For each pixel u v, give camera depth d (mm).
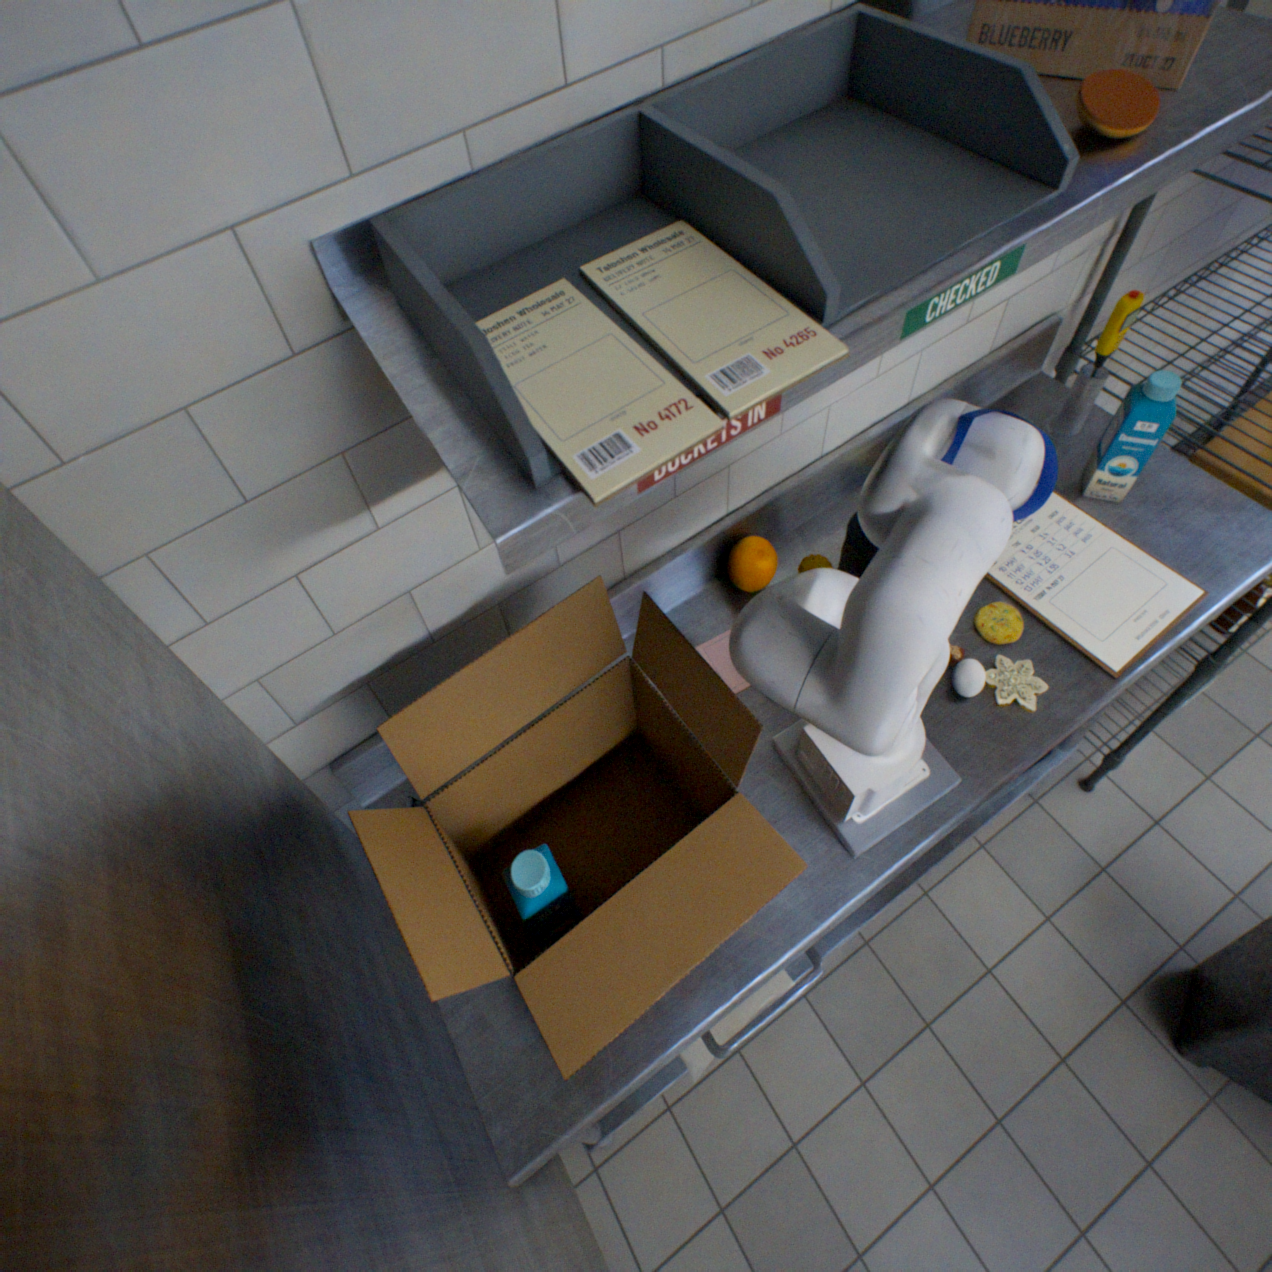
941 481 576
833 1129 1528
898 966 1680
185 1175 359
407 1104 723
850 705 564
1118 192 543
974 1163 1474
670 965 665
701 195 531
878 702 546
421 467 752
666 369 470
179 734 626
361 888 974
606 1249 1465
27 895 349
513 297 536
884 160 581
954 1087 1544
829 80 629
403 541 801
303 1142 486
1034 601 1086
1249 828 1758
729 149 618
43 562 539
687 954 667
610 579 1064
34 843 372
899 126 607
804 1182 1486
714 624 1135
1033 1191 1441
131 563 643
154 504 621
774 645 607
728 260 520
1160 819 1790
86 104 445
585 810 988
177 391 574
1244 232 1529
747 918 676
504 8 533
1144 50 587
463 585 899
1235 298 1747
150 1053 379
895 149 588
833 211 549
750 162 604
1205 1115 1477
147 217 495
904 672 519
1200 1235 1383
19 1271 255
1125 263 1325
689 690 790
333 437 674
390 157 553
